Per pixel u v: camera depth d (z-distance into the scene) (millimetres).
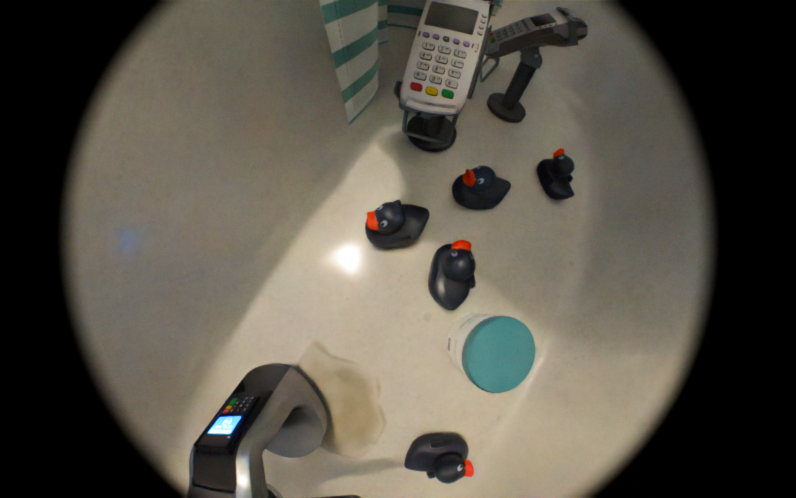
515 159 350
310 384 244
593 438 111
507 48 244
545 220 313
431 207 320
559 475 108
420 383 246
